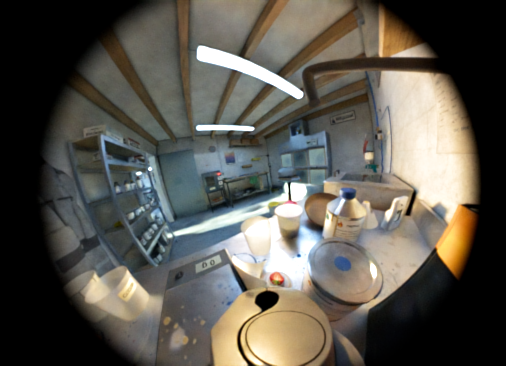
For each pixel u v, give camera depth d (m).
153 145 1.756
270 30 0.344
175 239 1.355
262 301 0.061
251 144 3.416
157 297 0.108
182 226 1.938
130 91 0.461
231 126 2.142
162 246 0.993
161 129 1.510
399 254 0.104
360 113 1.221
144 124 1.102
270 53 0.582
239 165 3.501
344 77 0.770
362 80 0.703
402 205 0.151
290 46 0.490
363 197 0.376
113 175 0.591
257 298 0.057
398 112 0.244
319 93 1.248
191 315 0.077
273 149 3.845
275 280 0.125
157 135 1.658
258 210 2.414
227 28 0.298
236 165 3.434
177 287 0.120
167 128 1.475
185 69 0.507
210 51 0.395
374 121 0.927
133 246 0.626
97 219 0.317
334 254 0.108
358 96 1.079
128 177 0.857
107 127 0.349
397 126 0.294
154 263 0.622
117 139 0.492
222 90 1.077
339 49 0.411
